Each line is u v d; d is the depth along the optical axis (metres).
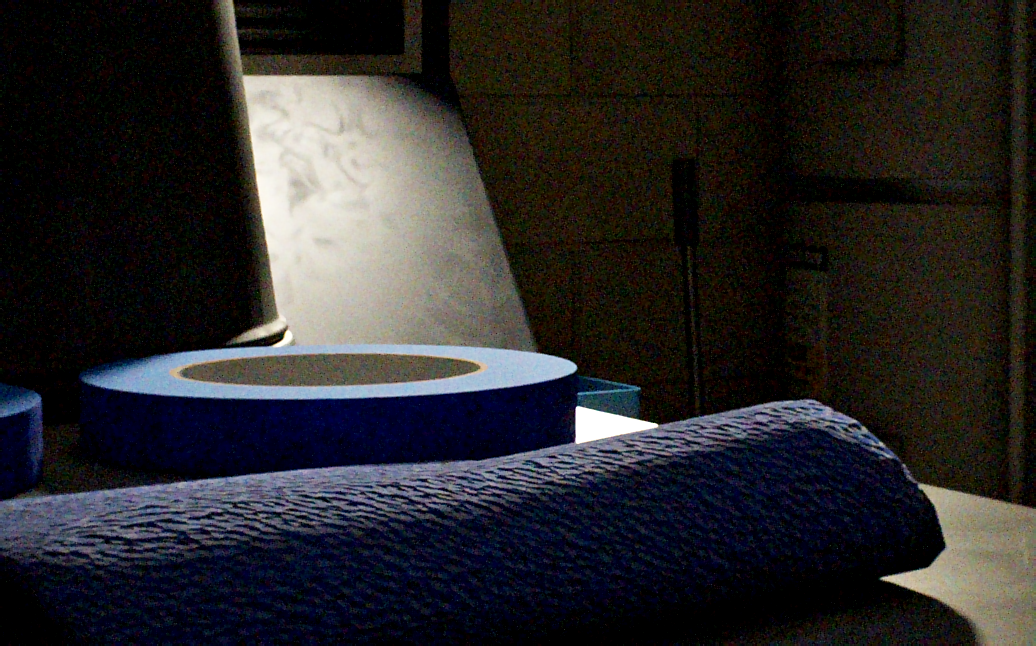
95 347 0.609
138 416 0.515
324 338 2.050
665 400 3.144
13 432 0.478
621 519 0.341
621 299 3.098
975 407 2.773
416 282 2.123
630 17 3.072
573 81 3.038
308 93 2.193
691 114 3.129
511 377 0.538
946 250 2.765
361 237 2.126
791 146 2.953
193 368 0.574
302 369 0.599
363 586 0.310
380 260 2.121
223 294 0.661
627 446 0.364
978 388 2.770
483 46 2.971
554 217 3.040
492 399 0.516
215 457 0.504
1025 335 2.712
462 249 2.166
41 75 0.602
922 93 2.760
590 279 3.073
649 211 3.109
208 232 0.657
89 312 0.609
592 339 3.081
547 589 0.323
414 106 2.237
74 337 0.604
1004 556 0.402
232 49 0.696
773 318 3.218
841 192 2.840
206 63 0.666
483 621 0.314
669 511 0.346
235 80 0.694
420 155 2.207
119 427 0.520
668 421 3.148
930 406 2.789
